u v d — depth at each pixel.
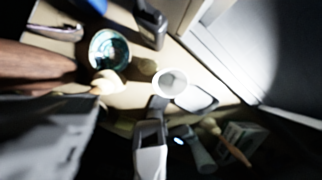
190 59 0.234
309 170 0.440
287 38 0.208
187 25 0.148
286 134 0.329
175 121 0.315
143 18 0.106
